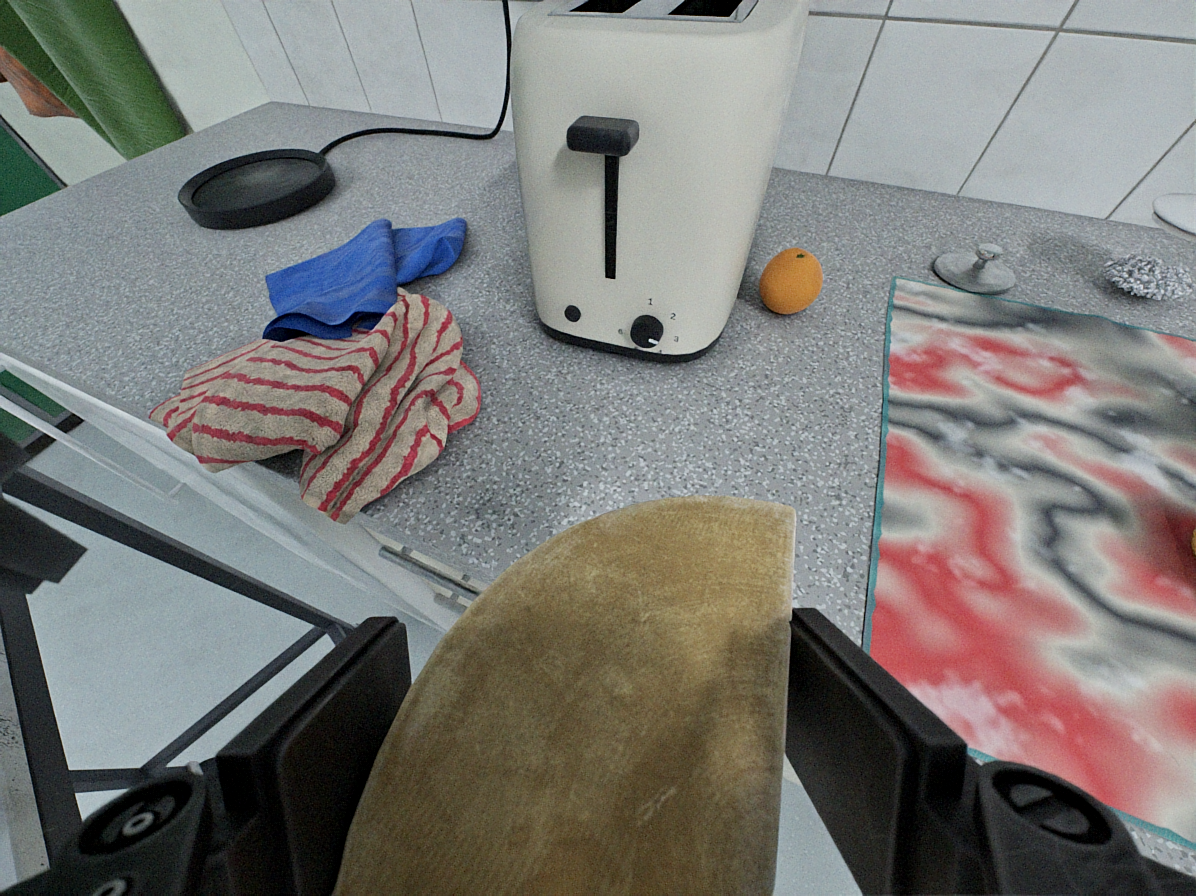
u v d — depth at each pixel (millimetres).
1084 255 412
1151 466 270
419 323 333
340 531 539
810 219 464
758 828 65
